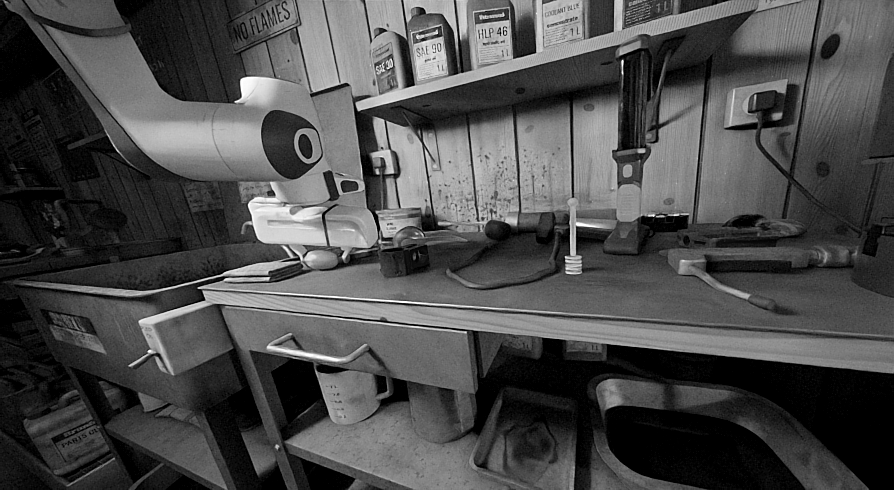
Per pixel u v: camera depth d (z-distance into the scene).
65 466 0.868
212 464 0.678
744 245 0.381
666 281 0.302
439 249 0.619
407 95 0.644
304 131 0.329
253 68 1.045
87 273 0.841
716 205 0.661
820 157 0.579
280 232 0.474
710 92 0.611
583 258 0.431
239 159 0.293
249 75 1.061
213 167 0.299
